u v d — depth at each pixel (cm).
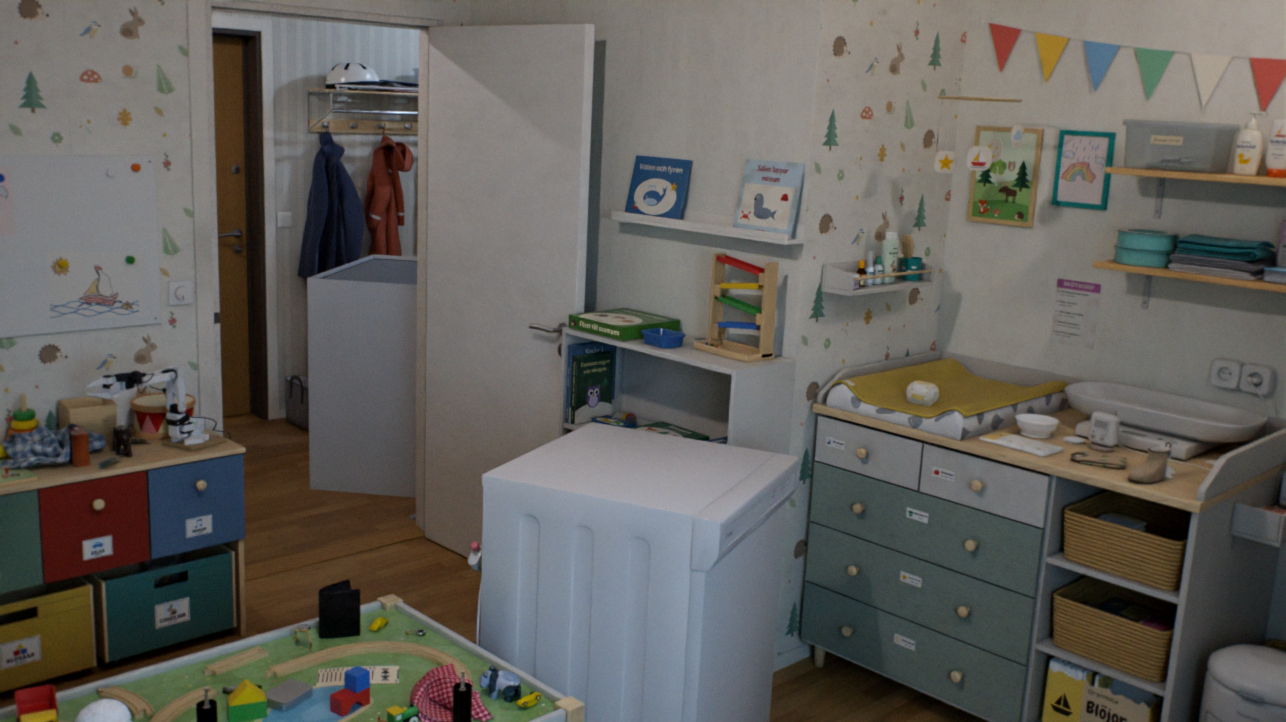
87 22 373.5
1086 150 379.5
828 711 370.1
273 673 280.0
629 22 407.7
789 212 362.7
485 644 309.7
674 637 285.8
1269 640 349.8
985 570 343.4
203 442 385.4
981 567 344.2
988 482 339.5
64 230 378.8
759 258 378.3
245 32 616.7
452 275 462.8
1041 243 395.2
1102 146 375.7
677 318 407.2
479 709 264.1
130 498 364.3
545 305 424.5
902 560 363.6
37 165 369.8
